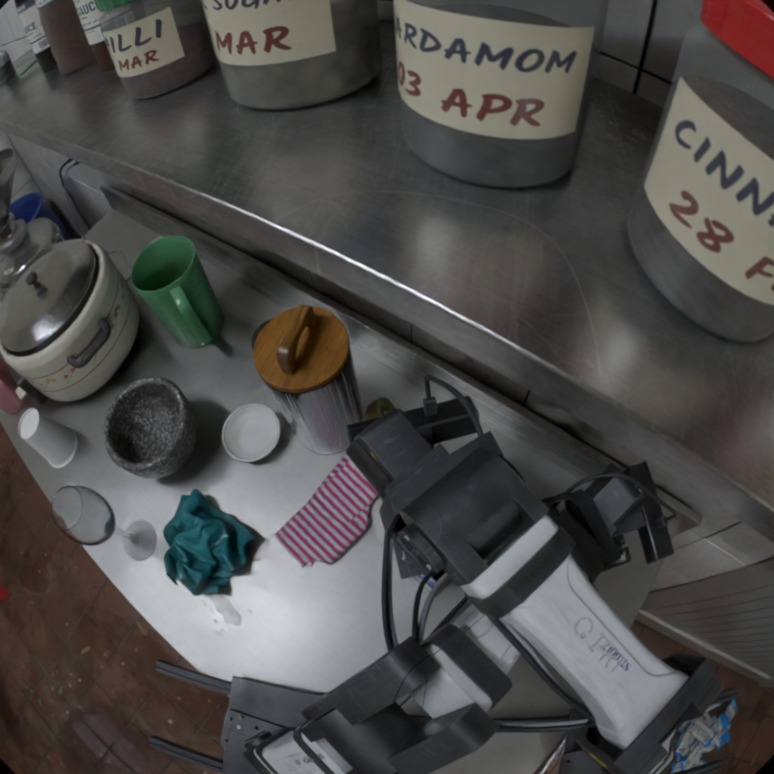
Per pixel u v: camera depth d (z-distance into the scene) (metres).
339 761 0.288
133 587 0.668
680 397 0.152
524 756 0.520
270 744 0.399
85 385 0.784
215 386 0.833
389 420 0.359
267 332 0.596
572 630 0.246
